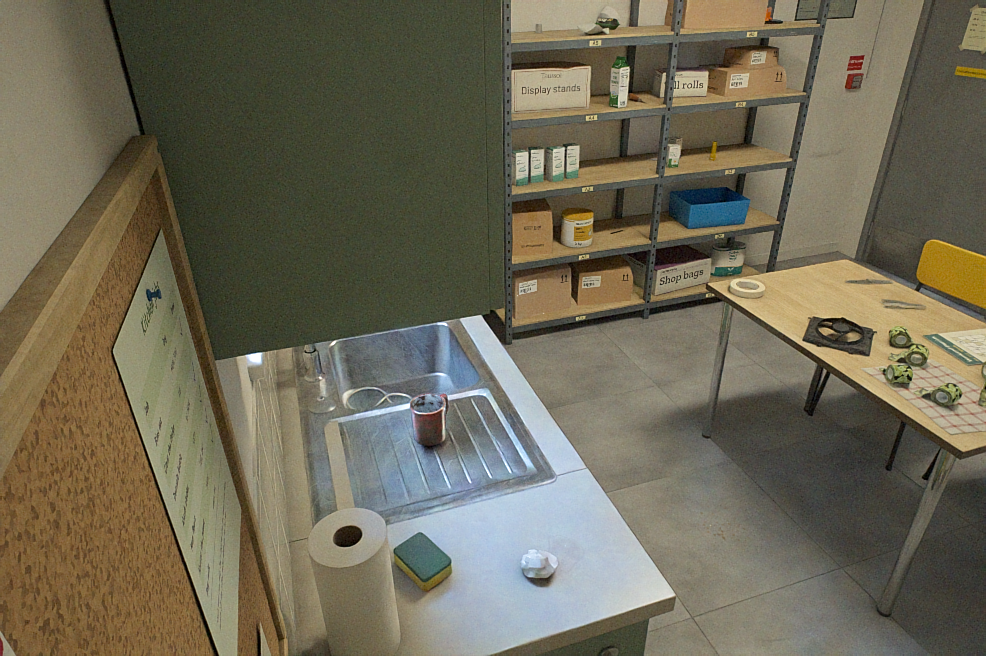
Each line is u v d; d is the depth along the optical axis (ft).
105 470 0.957
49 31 1.151
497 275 2.324
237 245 1.977
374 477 4.461
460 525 4.036
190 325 1.850
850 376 6.438
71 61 1.251
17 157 0.913
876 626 6.660
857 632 6.604
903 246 13.808
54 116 1.098
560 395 10.434
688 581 7.200
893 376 6.229
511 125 10.027
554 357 11.472
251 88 1.796
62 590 0.748
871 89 13.711
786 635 6.590
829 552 7.515
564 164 11.151
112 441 1.011
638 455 9.098
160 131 1.773
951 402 5.874
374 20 1.816
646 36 10.069
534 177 10.969
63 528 0.780
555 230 12.486
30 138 0.974
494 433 4.862
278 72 1.799
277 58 1.783
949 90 12.327
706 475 8.705
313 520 4.085
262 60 1.773
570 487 4.314
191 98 1.761
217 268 1.989
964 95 12.077
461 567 3.749
